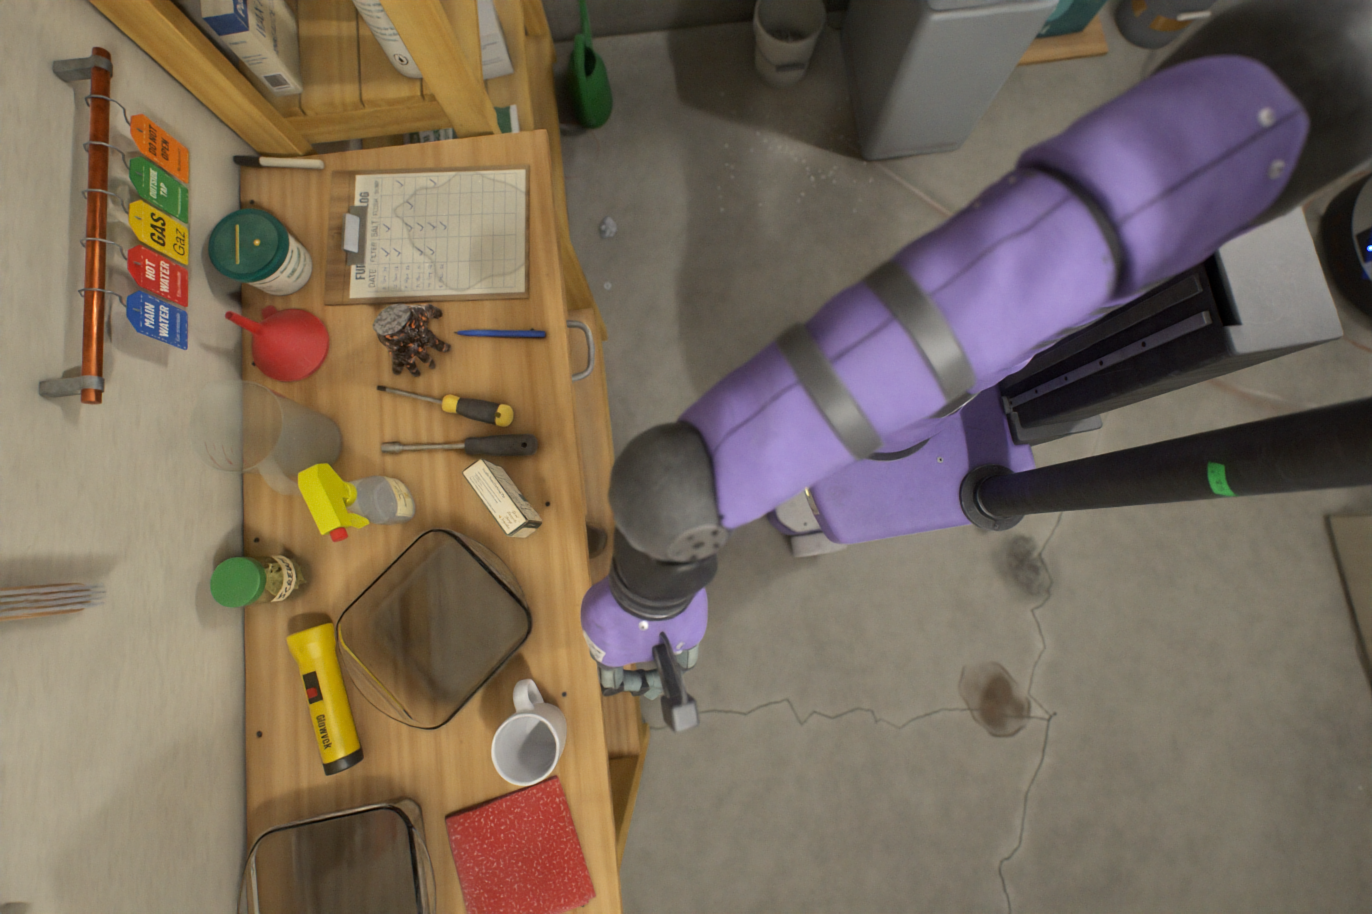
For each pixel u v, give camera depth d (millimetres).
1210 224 245
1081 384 670
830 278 1861
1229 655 1688
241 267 849
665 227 1888
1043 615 1706
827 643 1695
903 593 1715
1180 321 530
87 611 641
